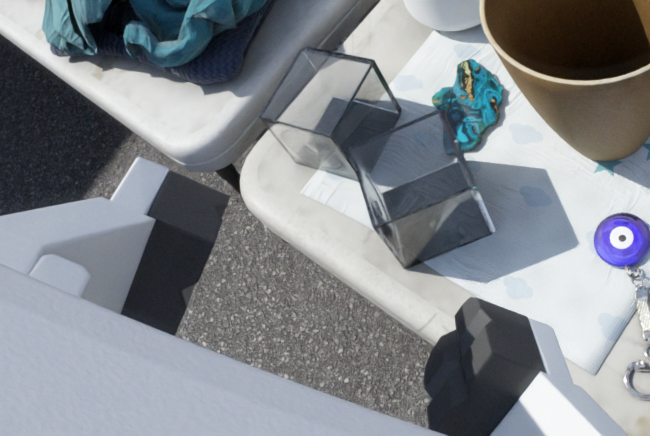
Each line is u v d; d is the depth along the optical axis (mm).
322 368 1273
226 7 709
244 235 1466
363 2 809
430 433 67
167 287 99
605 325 519
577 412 97
